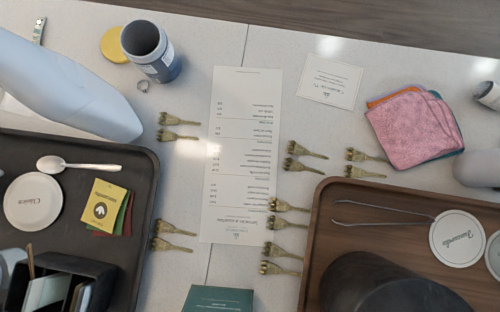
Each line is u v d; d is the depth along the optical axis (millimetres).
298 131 442
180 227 427
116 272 410
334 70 452
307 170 433
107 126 344
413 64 454
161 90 452
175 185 434
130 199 425
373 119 425
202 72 455
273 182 432
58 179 431
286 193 431
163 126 445
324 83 450
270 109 446
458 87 449
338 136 441
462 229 416
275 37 461
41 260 379
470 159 396
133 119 398
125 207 417
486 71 451
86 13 468
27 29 465
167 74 424
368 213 422
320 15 1370
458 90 448
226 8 1378
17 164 434
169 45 390
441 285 272
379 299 269
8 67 224
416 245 416
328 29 1362
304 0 1380
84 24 465
